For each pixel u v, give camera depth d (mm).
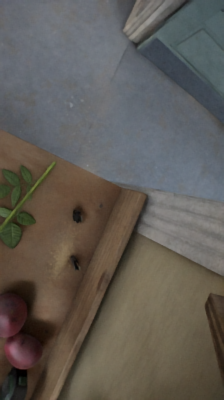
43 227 478
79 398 445
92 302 458
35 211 467
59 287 514
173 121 1623
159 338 344
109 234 505
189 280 341
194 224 353
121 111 1450
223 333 143
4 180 433
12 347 433
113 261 460
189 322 312
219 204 345
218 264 291
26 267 476
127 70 1422
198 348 285
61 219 492
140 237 487
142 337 373
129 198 490
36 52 1193
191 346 295
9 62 1149
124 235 461
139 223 480
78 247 517
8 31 1120
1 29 1106
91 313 459
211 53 1184
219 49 1135
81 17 1255
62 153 1343
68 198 491
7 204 442
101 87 1372
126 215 475
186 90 1602
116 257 461
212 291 302
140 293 421
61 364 466
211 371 260
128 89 1445
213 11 947
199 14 991
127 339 401
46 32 1195
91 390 425
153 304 383
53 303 514
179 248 360
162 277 390
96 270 494
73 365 510
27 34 1159
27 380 472
